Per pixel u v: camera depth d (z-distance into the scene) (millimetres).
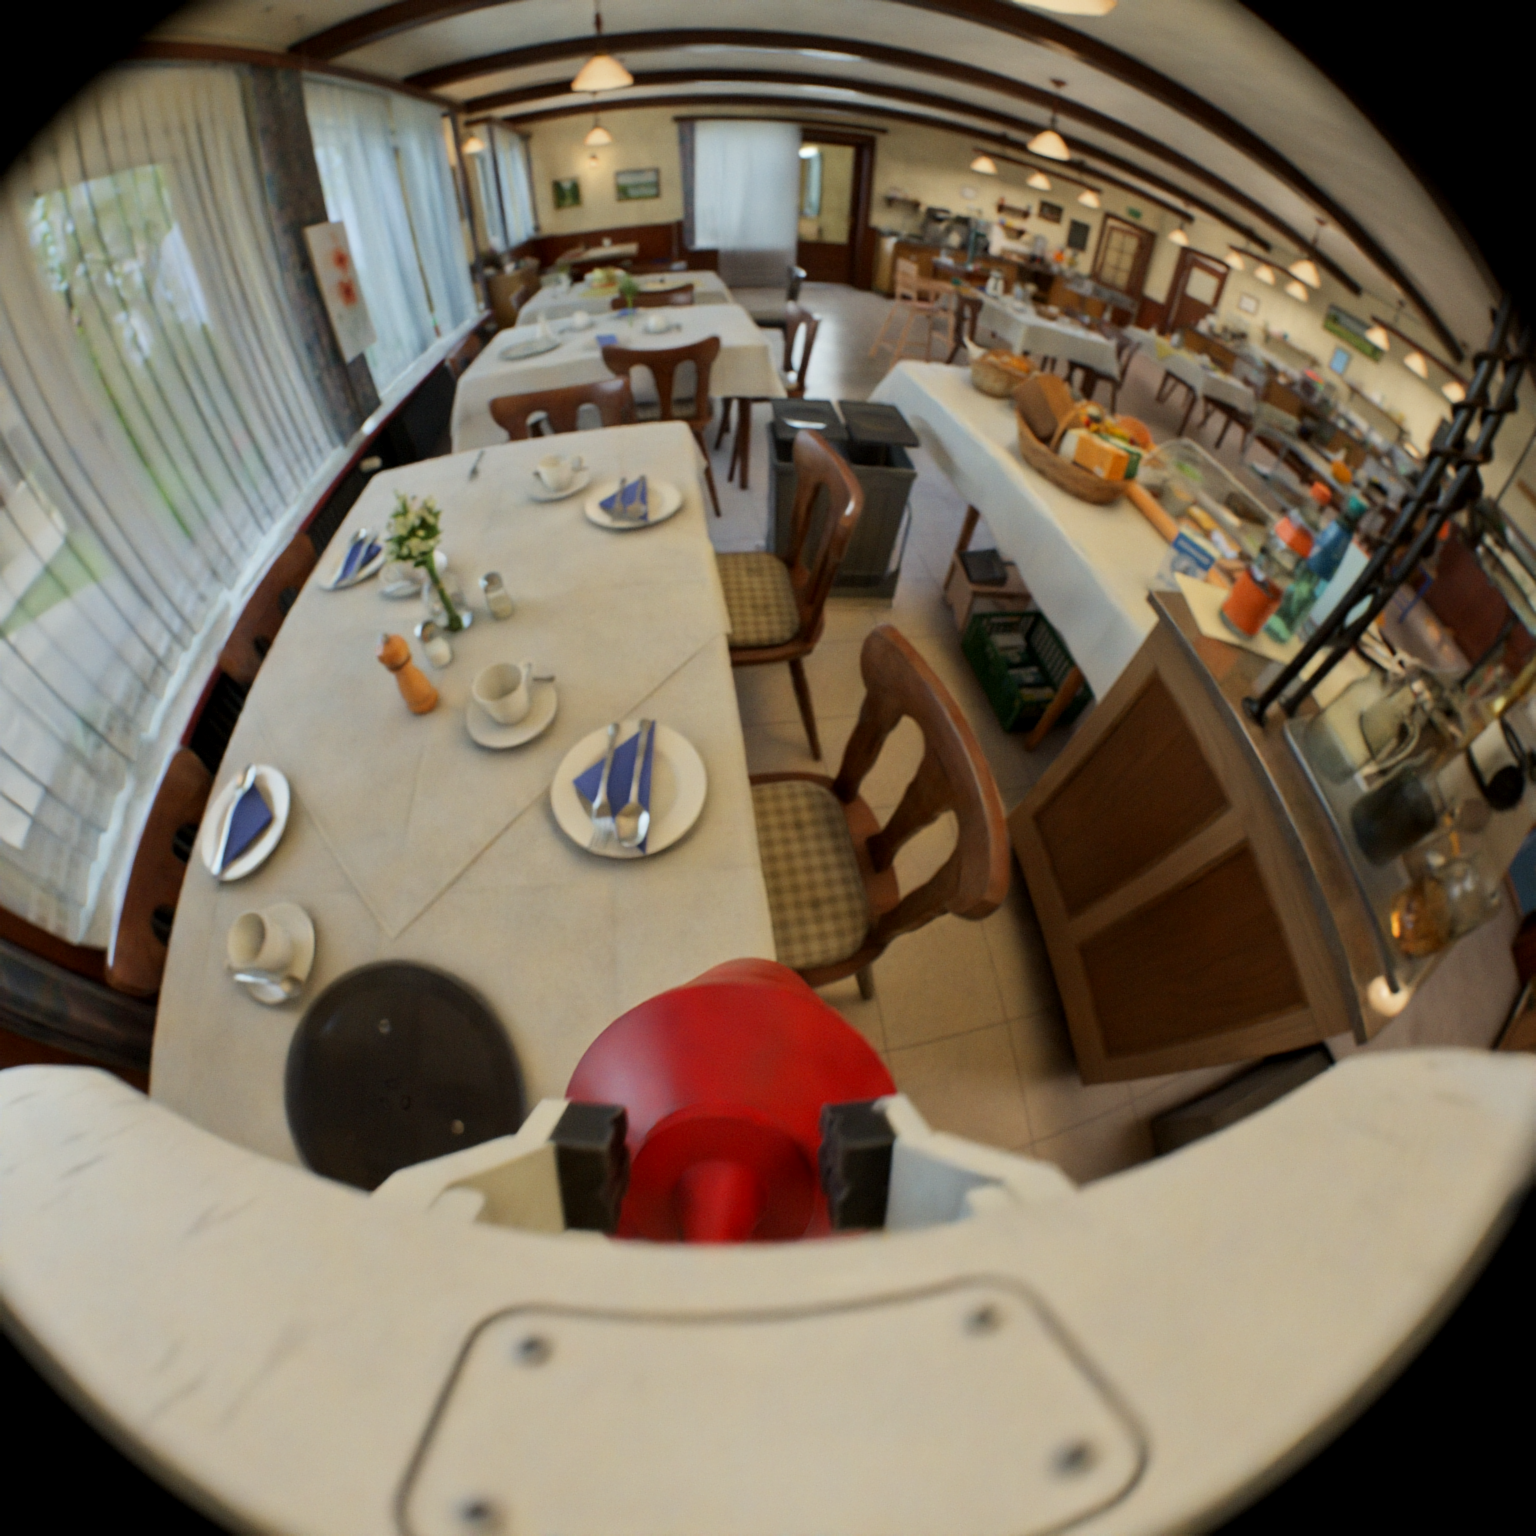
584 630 895
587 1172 66
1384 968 362
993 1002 1222
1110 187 4054
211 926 593
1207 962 680
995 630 1957
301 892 634
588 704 807
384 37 732
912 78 2178
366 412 1927
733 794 721
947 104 2584
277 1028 524
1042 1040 1153
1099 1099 1044
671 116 3823
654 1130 87
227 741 1228
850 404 1631
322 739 781
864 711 895
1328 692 633
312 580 1041
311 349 1439
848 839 983
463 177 2440
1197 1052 662
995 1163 55
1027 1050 1143
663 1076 100
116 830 834
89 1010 601
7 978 406
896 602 2036
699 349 1721
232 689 1256
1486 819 442
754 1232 77
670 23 1405
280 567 1035
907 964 1294
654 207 4887
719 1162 81
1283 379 3537
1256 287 3399
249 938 545
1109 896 964
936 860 1450
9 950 430
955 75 1702
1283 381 3546
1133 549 1073
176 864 686
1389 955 360
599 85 1443
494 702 712
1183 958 741
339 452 1840
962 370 1762
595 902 640
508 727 777
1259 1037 531
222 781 737
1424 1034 827
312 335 1427
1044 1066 1115
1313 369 3184
